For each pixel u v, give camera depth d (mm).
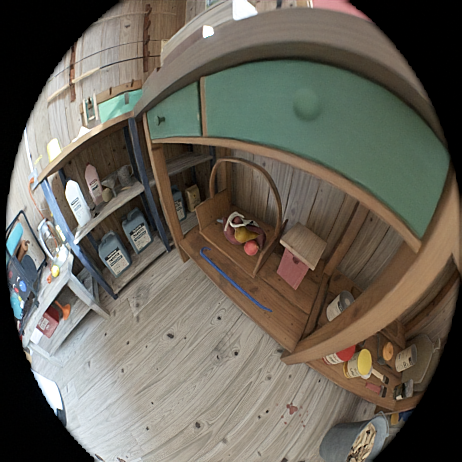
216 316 704
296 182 672
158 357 526
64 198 387
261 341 613
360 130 74
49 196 174
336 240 632
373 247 461
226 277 646
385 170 69
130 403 311
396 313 88
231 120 178
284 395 420
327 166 123
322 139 111
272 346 591
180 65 129
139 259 868
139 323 629
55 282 241
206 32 92
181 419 334
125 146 676
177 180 1198
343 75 53
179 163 862
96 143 474
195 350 578
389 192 74
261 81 116
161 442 215
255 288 622
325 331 274
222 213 937
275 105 125
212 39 80
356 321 162
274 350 577
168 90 201
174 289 801
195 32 92
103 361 405
